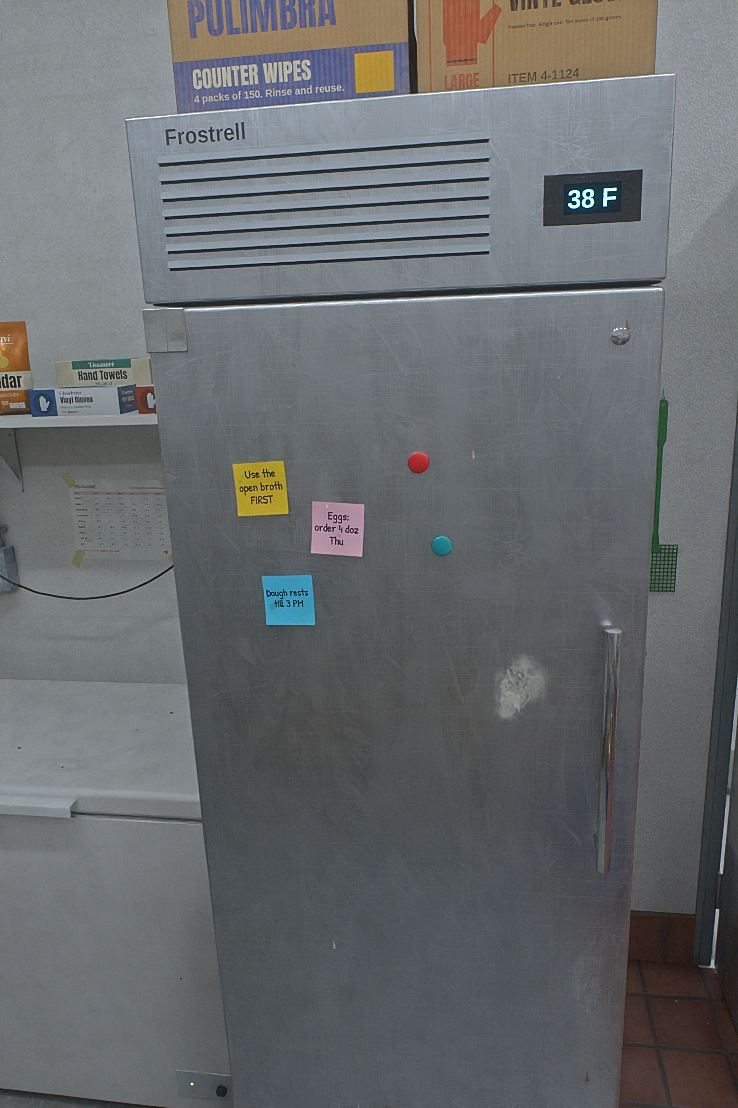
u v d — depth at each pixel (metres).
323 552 1.170
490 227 1.027
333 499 1.152
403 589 1.173
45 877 1.683
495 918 1.304
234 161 1.050
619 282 1.042
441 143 1.008
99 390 1.732
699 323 1.768
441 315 1.061
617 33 1.046
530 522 1.119
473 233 1.029
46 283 1.956
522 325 1.050
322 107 1.017
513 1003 1.345
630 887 1.255
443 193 1.023
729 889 2.037
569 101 0.975
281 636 1.223
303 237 1.063
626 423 1.065
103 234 1.904
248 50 1.126
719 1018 2.028
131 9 1.761
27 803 1.598
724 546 1.891
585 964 1.304
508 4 1.057
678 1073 1.884
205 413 1.145
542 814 1.240
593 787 1.215
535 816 1.243
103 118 1.832
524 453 1.095
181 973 1.700
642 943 2.210
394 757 1.251
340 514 1.156
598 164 0.990
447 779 1.248
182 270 1.098
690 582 1.926
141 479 2.059
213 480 1.170
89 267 1.930
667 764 2.062
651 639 1.978
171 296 1.110
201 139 1.049
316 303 1.082
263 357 1.111
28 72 1.829
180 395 1.143
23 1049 1.830
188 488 1.179
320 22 1.105
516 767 1.225
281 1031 1.435
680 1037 1.979
